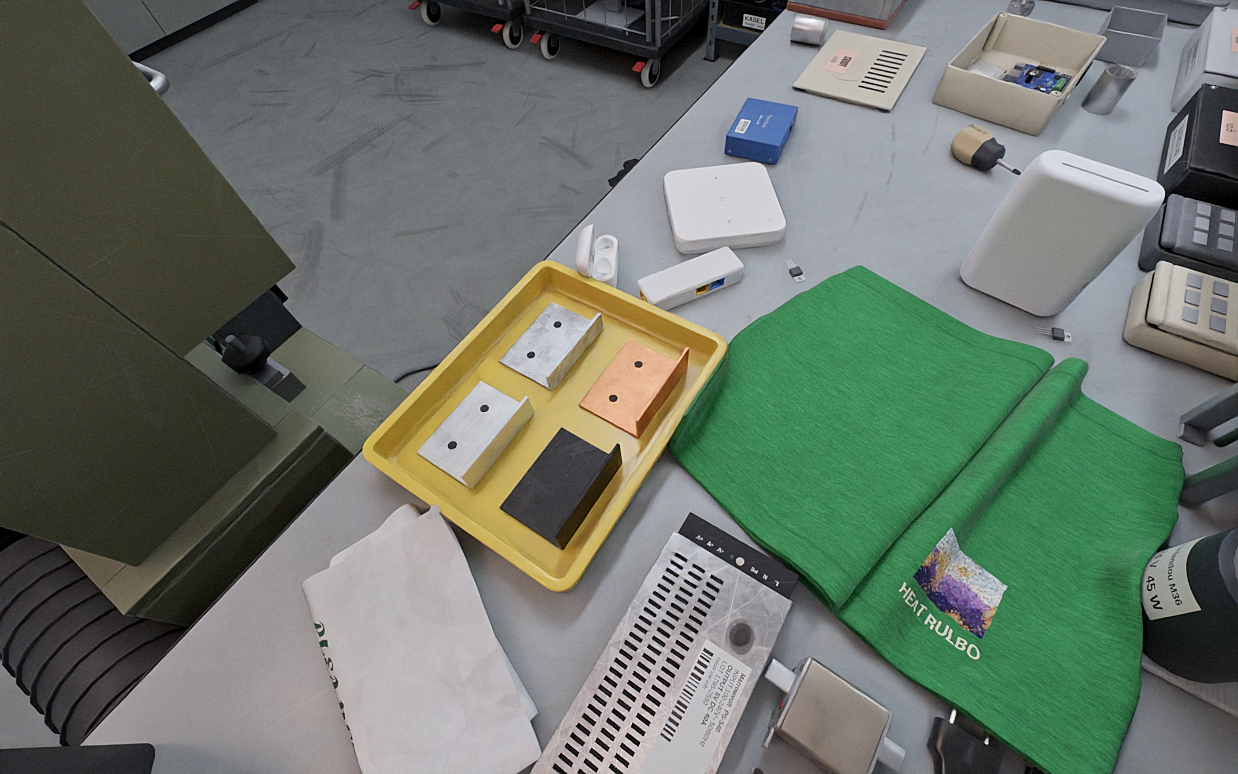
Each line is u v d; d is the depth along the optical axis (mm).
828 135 632
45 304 353
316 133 2324
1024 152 594
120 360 403
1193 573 290
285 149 2272
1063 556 359
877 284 497
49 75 310
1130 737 308
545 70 2495
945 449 389
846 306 485
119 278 381
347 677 333
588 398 447
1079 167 391
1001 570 356
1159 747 305
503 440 420
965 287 495
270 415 567
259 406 574
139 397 426
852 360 453
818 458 407
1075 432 406
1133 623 317
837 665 337
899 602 339
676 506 399
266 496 540
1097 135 602
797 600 359
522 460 423
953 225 539
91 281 368
